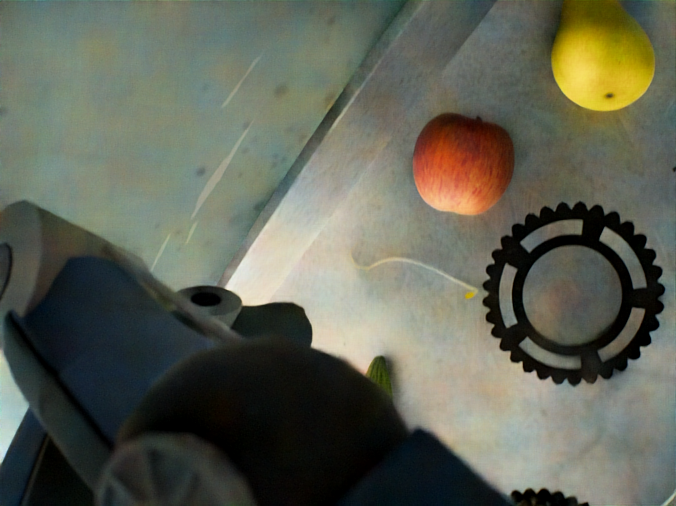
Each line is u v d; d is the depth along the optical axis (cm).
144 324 5.2
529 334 27.0
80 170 17.4
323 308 37.7
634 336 22.7
